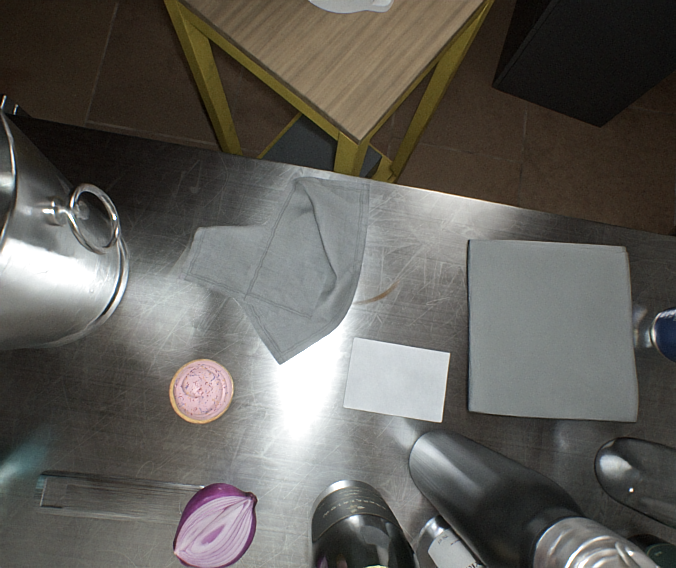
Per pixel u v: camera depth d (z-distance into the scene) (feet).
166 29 4.798
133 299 1.426
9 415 1.343
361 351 1.455
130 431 1.362
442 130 4.863
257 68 1.952
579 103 4.770
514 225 1.570
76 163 1.482
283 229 1.468
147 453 1.356
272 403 1.409
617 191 4.915
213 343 1.424
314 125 3.867
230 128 3.143
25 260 0.838
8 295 0.838
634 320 1.549
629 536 1.430
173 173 1.502
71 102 4.582
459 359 1.478
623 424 1.487
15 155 0.765
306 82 1.863
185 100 4.685
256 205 1.507
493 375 1.452
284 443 1.392
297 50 1.883
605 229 1.595
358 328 1.468
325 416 1.415
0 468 1.318
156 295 1.434
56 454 1.336
